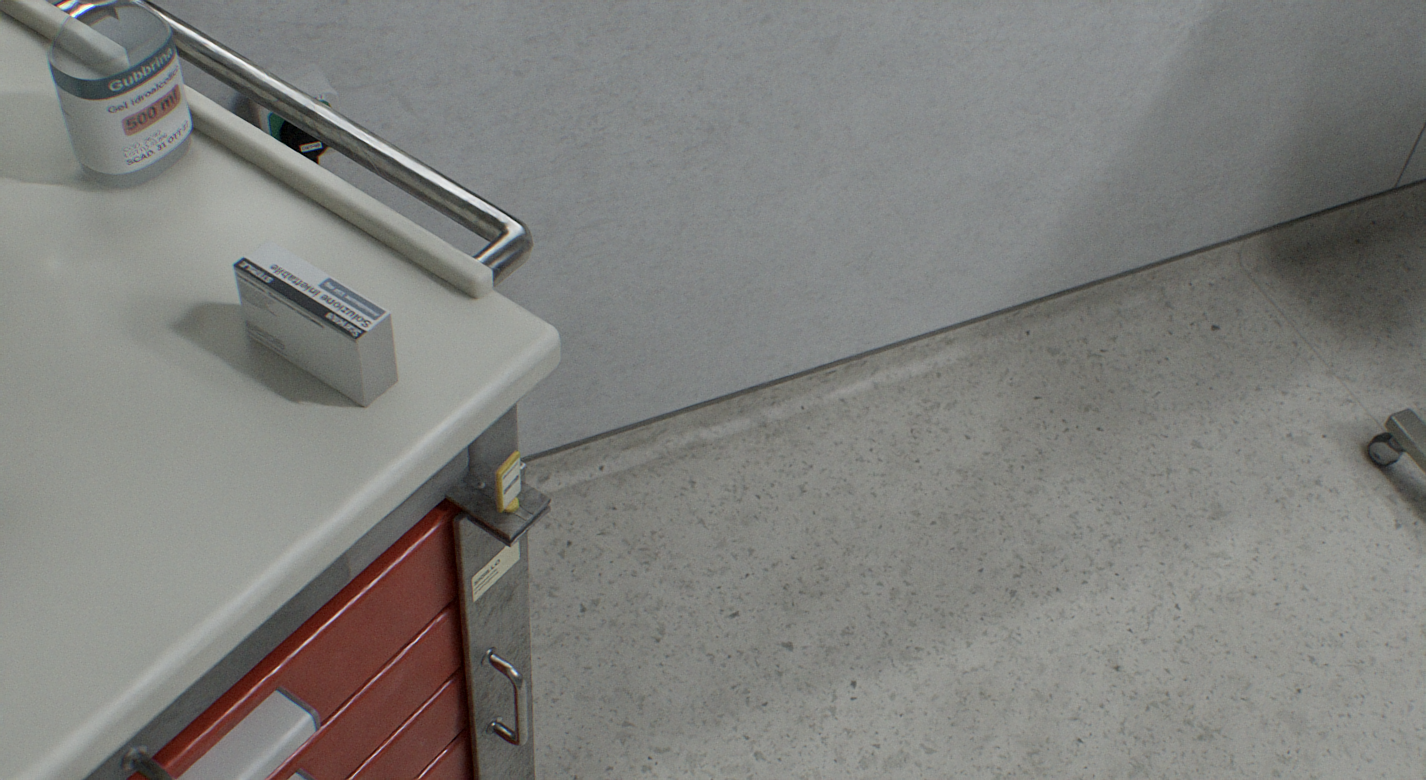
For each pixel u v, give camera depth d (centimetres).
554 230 199.7
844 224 224.6
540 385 218.6
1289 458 254.6
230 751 107.9
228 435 106.6
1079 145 236.8
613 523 230.0
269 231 117.6
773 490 237.3
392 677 124.2
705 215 210.4
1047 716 221.1
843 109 208.6
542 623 218.9
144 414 106.7
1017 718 220.3
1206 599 236.4
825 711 216.9
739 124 201.8
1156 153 247.1
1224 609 235.7
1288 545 244.4
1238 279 277.0
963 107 219.1
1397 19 252.0
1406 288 281.4
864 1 197.1
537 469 230.3
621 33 183.2
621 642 218.8
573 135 190.5
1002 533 238.4
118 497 102.7
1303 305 275.4
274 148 120.0
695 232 211.8
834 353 244.5
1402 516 250.8
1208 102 244.2
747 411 243.6
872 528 235.7
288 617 107.6
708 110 197.7
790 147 208.9
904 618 227.3
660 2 182.7
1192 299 272.6
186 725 104.0
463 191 123.7
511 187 191.6
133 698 95.4
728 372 235.7
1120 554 239.0
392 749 130.4
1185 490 247.9
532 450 227.4
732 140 203.2
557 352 116.8
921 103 214.7
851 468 241.6
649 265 212.1
